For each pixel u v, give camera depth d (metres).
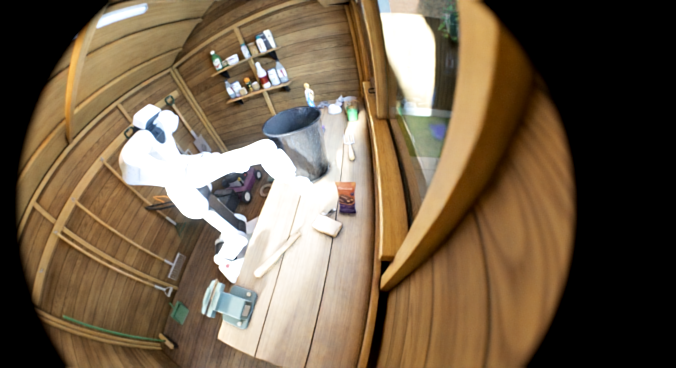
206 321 1.457
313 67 1.338
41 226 0.386
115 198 1.132
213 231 2.177
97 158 0.903
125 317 1.061
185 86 1.635
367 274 0.584
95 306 0.778
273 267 0.712
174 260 1.809
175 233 1.847
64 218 0.603
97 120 0.797
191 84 1.638
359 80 1.339
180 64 1.381
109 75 0.589
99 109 0.763
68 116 0.336
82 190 0.771
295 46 1.180
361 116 1.213
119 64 0.599
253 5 0.834
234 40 1.162
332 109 1.320
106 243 1.028
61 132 0.429
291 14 0.904
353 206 0.698
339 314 0.530
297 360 0.464
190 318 1.511
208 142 2.267
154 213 1.576
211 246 2.035
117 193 1.151
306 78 1.455
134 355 0.865
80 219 0.779
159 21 0.551
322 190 0.880
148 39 0.645
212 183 2.420
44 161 0.350
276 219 0.857
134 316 1.167
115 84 0.711
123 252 1.198
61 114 0.342
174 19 0.657
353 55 1.142
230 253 1.290
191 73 1.501
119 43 0.403
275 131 0.873
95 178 0.912
